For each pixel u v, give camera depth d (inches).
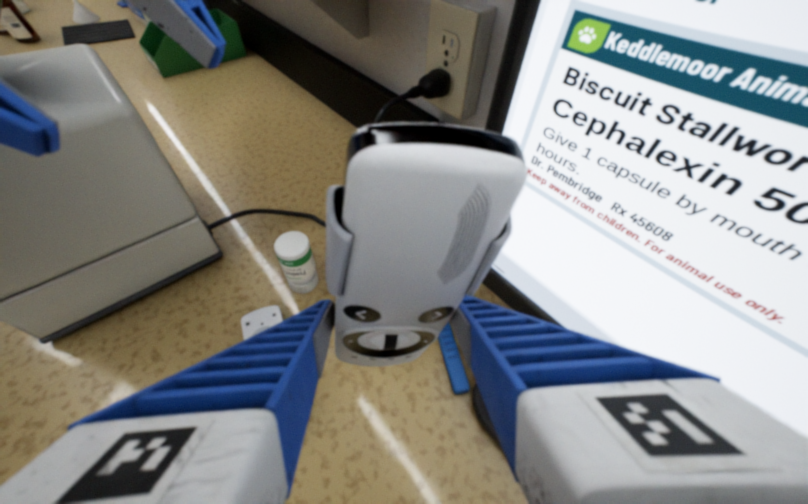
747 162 5.35
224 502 2.00
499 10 13.86
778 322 6.08
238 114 27.30
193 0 4.13
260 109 27.77
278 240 15.10
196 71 32.03
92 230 13.27
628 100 6.12
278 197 21.21
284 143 24.79
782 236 5.48
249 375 3.35
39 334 14.61
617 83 6.13
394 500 11.73
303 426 3.54
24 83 12.33
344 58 24.13
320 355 4.42
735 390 7.24
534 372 3.06
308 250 15.13
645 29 5.50
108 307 15.81
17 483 2.26
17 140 2.90
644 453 2.09
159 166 13.32
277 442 2.76
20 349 15.18
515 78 7.53
